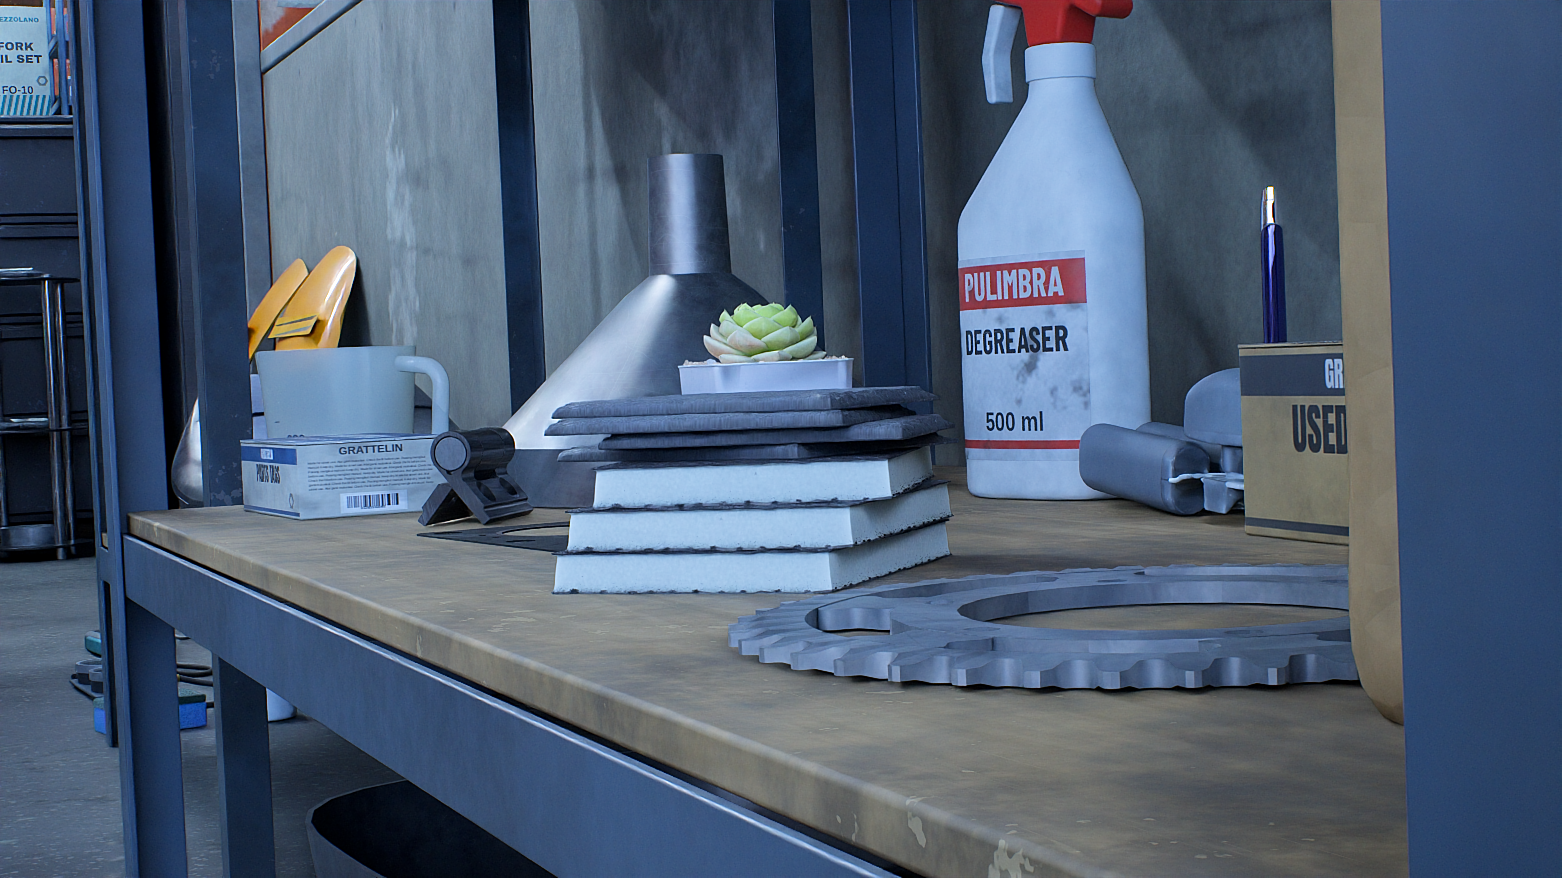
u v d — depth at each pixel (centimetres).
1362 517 41.3
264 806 148.7
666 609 66.2
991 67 110.7
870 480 69.8
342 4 325.5
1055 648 50.5
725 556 70.0
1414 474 22.6
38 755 208.6
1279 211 102.3
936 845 35.3
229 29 147.0
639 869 47.2
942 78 155.4
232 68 147.1
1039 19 107.1
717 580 70.1
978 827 34.2
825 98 173.5
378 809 129.7
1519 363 21.1
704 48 196.3
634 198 215.1
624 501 71.2
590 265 228.5
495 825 57.5
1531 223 20.9
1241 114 123.2
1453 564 22.1
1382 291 40.4
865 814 37.7
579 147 229.7
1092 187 104.8
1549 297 20.7
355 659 72.1
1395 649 40.5
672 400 72.0
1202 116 126.6
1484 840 21.9
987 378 109.0
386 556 90.3
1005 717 44.1
